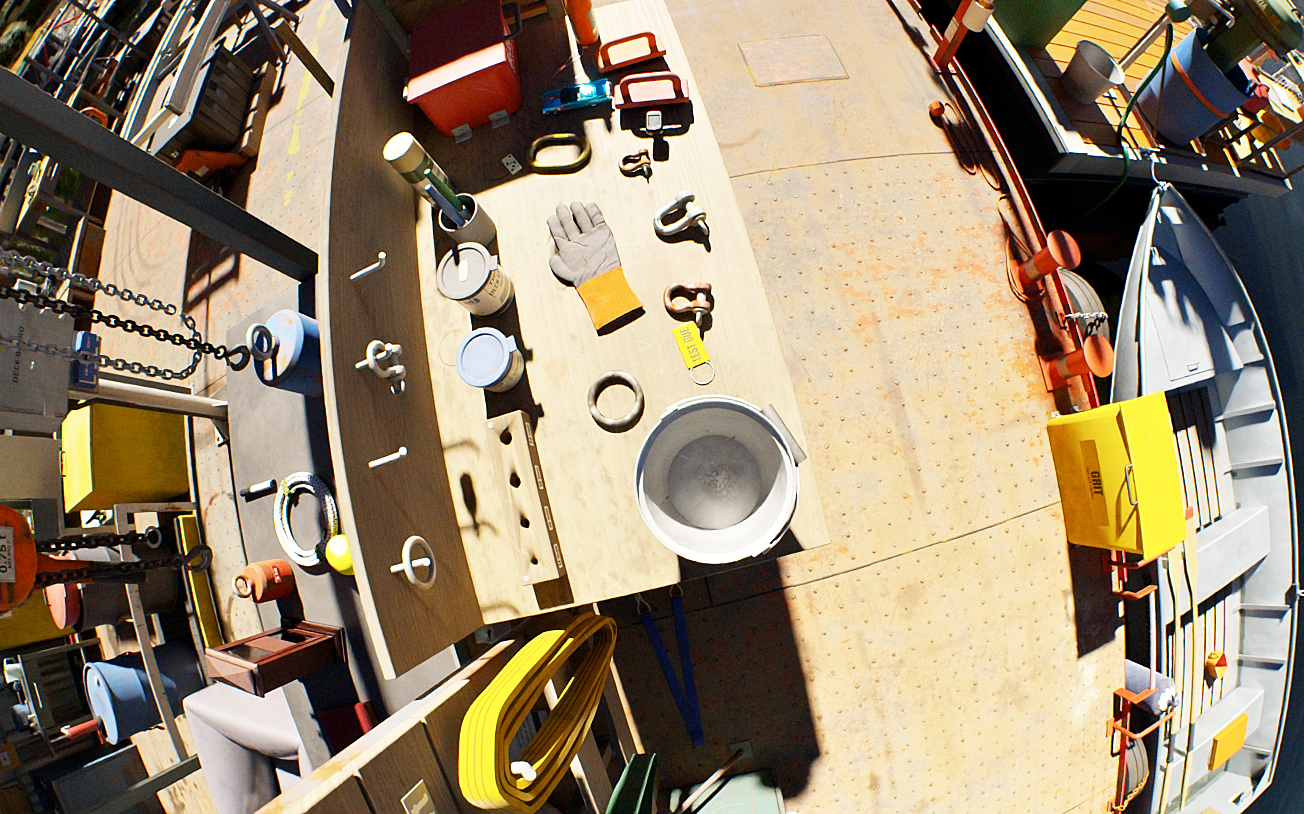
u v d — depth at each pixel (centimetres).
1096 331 172.9
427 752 50.6
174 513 176.3
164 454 160.6
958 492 170.9
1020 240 169.4
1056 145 172.9
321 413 91.6
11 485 85.3
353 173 64.0
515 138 87.4
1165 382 196.6
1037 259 154.7
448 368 87.1
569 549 86.5
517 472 81.6
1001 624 170.2
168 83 182.3
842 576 171.3
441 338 87.2
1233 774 205.8
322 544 89.1
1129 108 156.7
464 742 53.7
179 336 52.0
